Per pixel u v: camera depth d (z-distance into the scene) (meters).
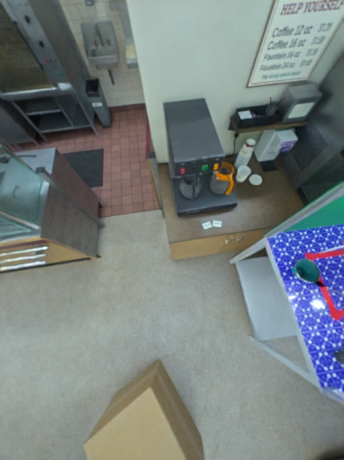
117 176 2.403
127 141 2.672
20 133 2.363
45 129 2.483
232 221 1.128
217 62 0.787
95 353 1.589
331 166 1.009
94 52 2.145
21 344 1.630
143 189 2.306
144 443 0.988
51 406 1.448
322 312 0.885
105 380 1.509
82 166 2.476
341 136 0.849
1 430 1.395
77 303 1.762
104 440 0.996
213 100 0.945
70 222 1.450
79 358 1.576
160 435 1.000
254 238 1.437
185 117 0.793
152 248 1.978
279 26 0.700
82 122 2.526
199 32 0.685
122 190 2.307
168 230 1.112
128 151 2.587
